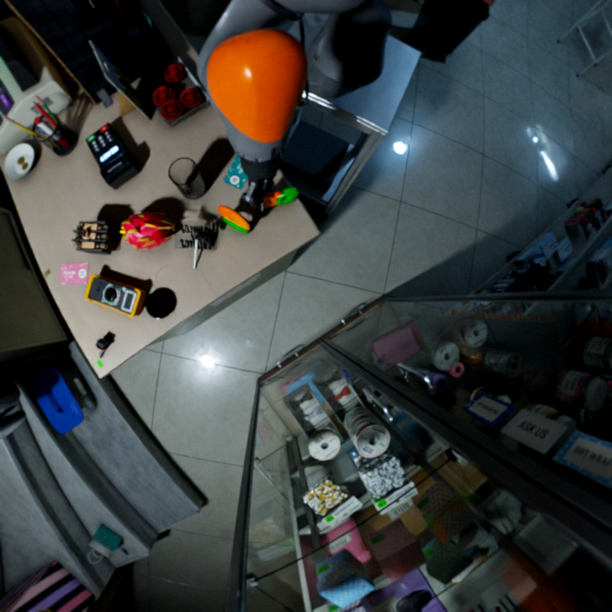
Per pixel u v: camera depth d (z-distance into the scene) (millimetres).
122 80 505
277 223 679
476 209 1757
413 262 1694
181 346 1506
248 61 253
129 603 1465
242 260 669
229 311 1540
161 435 1500
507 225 1802
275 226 678
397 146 1658
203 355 1526
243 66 257
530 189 1837
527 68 1846
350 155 1462
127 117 608
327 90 718
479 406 413
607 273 1180
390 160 1653
